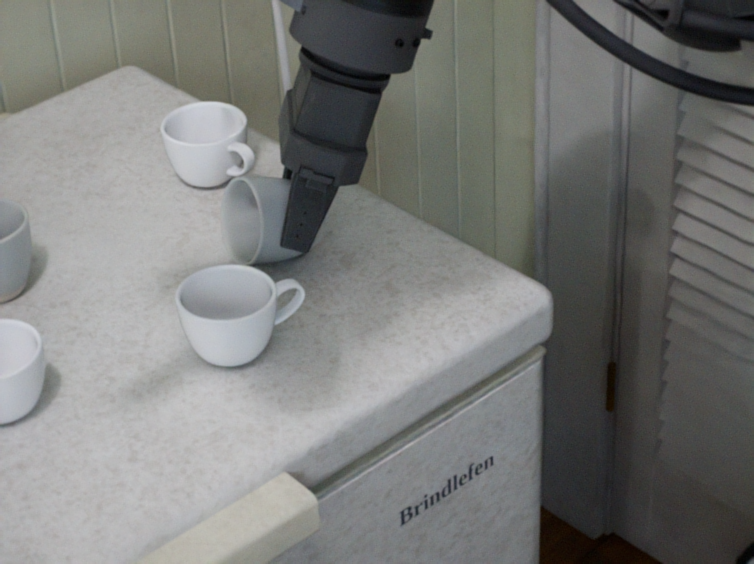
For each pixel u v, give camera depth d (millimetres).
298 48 1728
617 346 2002
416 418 1131
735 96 644
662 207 1843
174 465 1045
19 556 982
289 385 1106
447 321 1156
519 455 1244
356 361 1124
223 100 1687
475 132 1979
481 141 1993
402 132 1891
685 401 1966
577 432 2098
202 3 1617
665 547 2093
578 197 1912
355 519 1136
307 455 1066
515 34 1901
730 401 1910
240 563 1013
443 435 1166
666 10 727
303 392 1099
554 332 2049
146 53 1595
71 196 1312
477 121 1973
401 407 1113
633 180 1860
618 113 1822
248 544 1012
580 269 1963
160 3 1582
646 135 1815
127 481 1034
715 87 645
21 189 1324
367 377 1109
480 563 1268
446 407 1170
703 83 645
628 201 1881
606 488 2134
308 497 1039
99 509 1014
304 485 1076
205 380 1114
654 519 2086
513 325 1165
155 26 1589
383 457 1134
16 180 1336
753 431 1906
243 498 1038
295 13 1147
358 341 1142
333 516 1117
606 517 2160
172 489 1026
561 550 2159
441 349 1133
